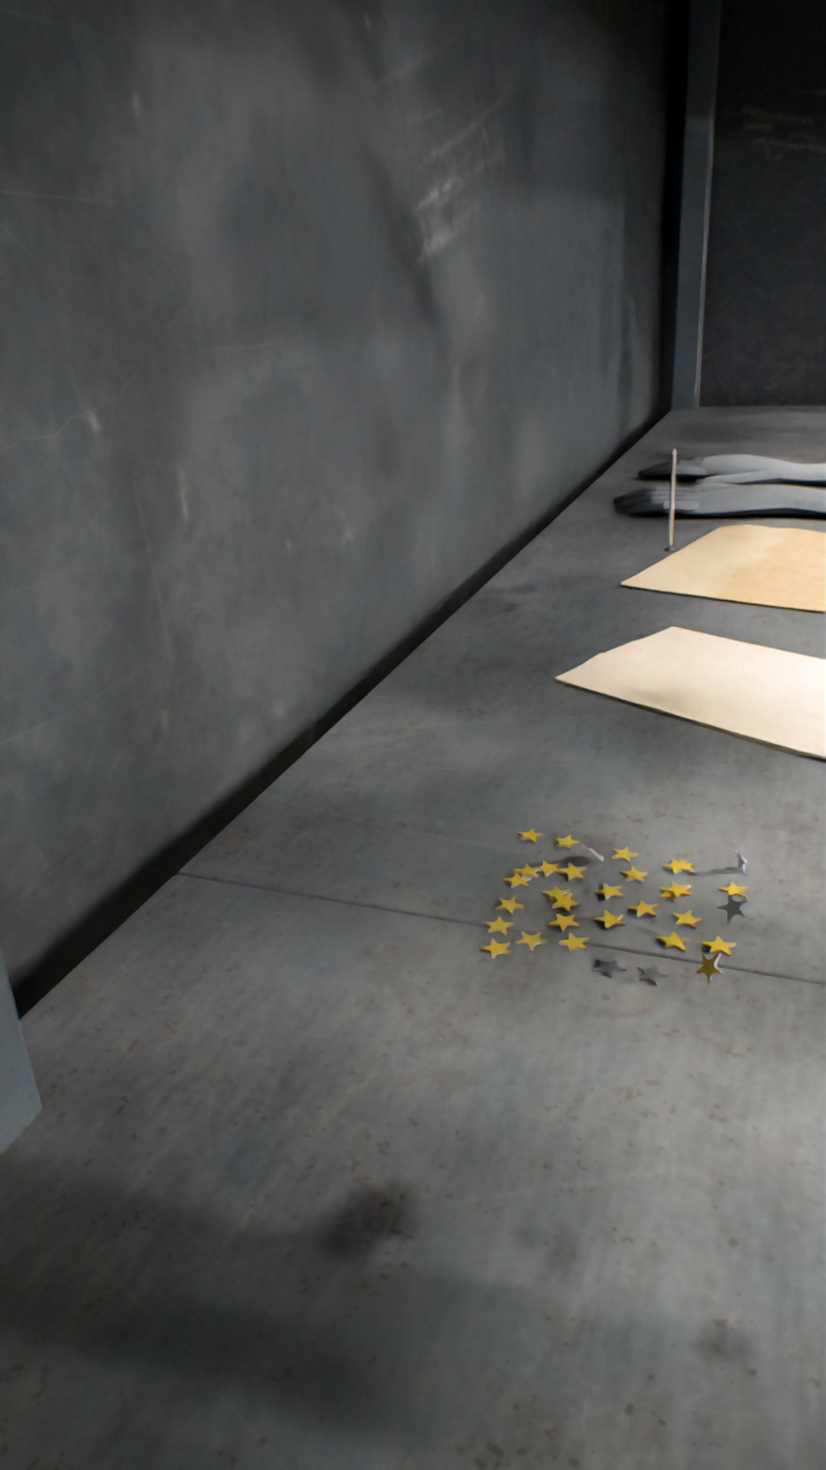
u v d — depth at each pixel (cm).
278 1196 30.8
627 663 67.9
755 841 47.6
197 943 42.7
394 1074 35.2
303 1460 24.0
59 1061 36.7
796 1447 23.6
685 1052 35.4
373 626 75.0
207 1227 30.0
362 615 73.0
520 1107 33.5
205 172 50.3
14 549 41.0
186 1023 38.2
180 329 49.7
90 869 47.5
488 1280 27.9
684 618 76.6
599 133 122.6
